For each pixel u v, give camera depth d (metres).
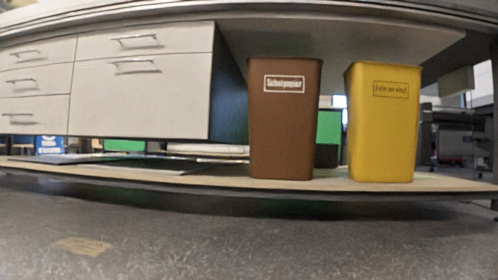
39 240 0.607
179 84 0.957
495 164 0.939
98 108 0.986
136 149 3.809
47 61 1.016
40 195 1.131
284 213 1.172
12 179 1.464
